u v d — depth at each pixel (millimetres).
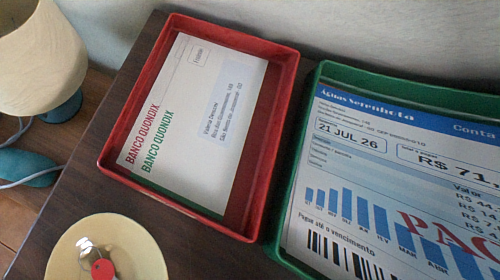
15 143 649
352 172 320
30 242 312
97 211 322
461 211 309
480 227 305
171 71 391
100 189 332
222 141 343
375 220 302
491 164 326
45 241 312
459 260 294
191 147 342
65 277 285
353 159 326
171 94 375
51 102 472
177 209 303
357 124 343
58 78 449
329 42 377
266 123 352
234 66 387
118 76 399
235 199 316
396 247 294
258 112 359
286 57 377
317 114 351
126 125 362
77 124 660
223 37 397
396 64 370
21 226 1093
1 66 383
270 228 292
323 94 361
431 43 338
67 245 291
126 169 335
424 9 311
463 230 303
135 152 344
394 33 337
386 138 336
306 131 342
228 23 431
